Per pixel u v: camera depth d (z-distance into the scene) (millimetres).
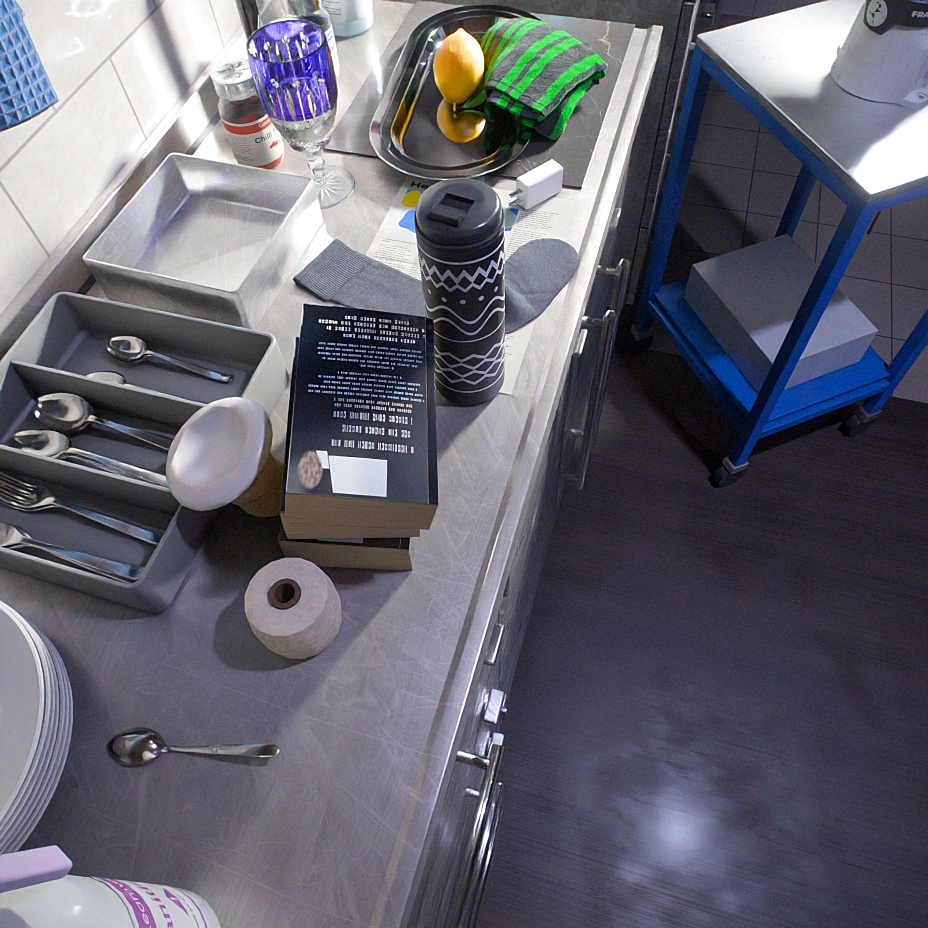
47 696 533
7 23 585
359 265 825
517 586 976
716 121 2403
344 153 942
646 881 1280
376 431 541
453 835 891
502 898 1277
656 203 1766
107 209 839
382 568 632
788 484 1681
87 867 522
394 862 513
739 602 1539
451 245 552
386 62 1044
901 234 2091
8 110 616
